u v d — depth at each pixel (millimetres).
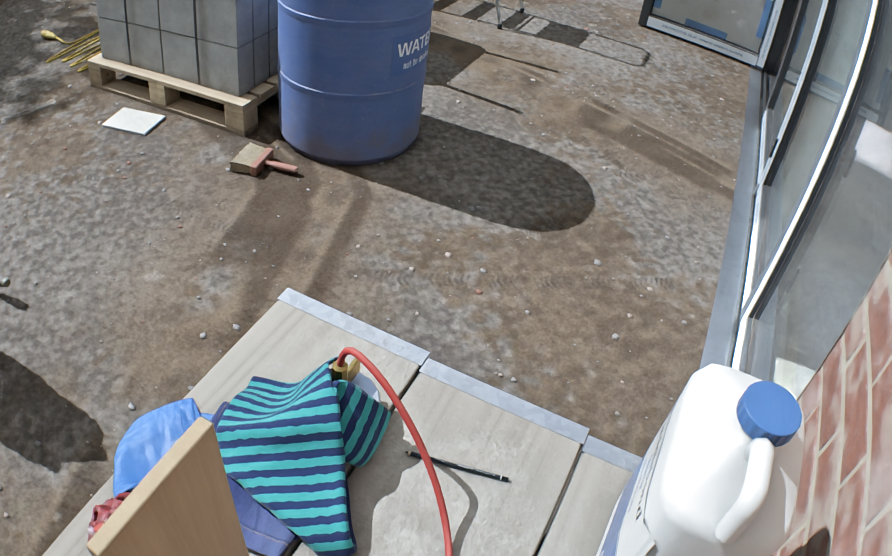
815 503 731
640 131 3031
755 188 2720
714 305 2169
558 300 2106
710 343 2029
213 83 2603
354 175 2498
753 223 2535
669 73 3641
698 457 501
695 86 3558
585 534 701
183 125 2664
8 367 1652
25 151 2445
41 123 2615
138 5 2523
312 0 2110
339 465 683
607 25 4114
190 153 2512
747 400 492
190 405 766
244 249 2130
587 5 4383
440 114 2918
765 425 474
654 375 1909
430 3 2297
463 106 2998
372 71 2282
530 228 2369
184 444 365
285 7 2206
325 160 2530
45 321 1799
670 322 2084
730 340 2042
